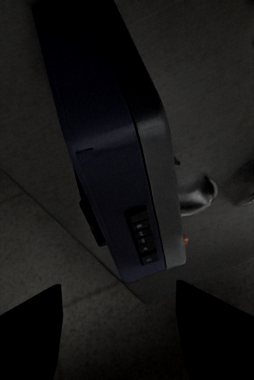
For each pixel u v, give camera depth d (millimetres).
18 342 79
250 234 409
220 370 80
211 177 321
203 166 308
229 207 361
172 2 204
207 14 213
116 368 470
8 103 223
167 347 462
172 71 235
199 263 428
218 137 287
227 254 429
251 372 66
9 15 188
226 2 211
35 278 569
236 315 85
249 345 70
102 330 498
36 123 238
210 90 253
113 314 503
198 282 487
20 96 222
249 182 315
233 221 381
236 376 73
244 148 304
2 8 185
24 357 83
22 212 640
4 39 196
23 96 222
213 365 84
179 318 111
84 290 534
